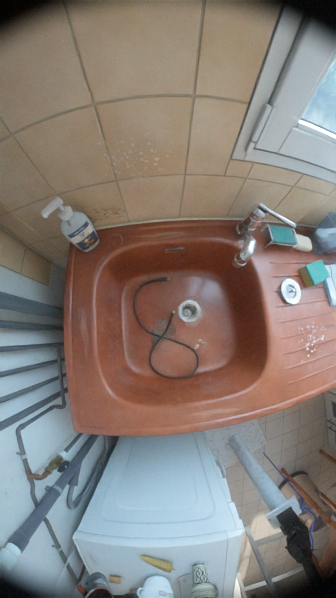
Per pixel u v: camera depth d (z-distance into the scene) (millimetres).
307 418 970
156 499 379
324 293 375
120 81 103
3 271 334
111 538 215
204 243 424
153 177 277
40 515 176
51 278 571
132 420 319
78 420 314
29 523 143
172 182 294
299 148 172
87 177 251
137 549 193
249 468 629
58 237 425
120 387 379
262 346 376
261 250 404
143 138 192
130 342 528
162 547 196
